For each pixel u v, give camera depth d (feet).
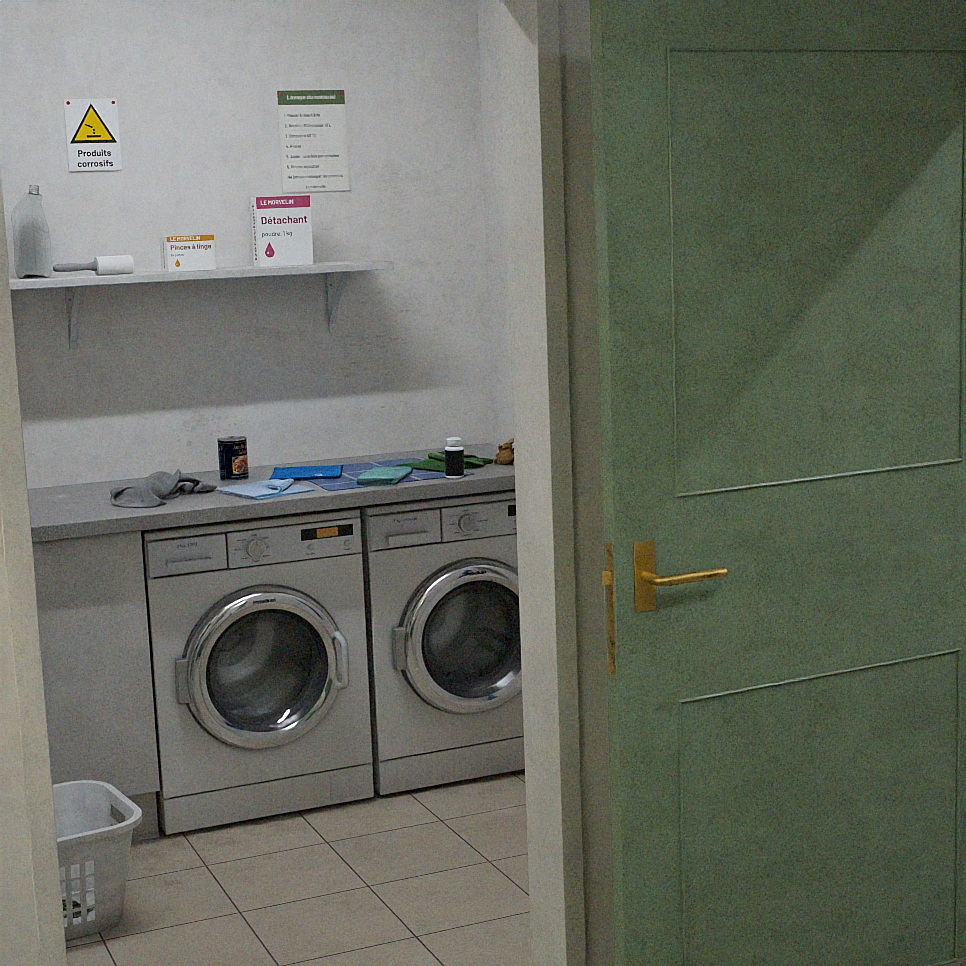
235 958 12.659
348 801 15.876
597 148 8.960
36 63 15.433
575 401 10.400
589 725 10.765
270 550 15.053
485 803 15.691
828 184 9.532
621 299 9.058
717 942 9.929
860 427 9.863
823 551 9.871
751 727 9.821
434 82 16.982
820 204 9.527
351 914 13.362
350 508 15.397
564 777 10.715
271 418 16.797
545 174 10.077
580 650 10.661
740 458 9.529
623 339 9.097
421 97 16.950
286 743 15.258
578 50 10.077
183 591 14.801
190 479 15.283
